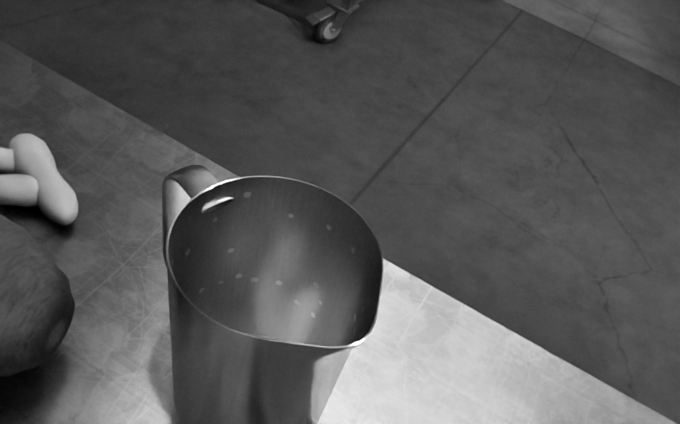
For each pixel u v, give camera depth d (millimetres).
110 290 466
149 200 526
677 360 1589
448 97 2115
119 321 452
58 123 563
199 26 2116
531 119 2124
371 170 1825
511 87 2222
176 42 2039
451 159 1919
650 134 2206
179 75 1938
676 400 1510
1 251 376
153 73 1922
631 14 2778
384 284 516
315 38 2191
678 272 1793
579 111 2209
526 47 2414
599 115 2218
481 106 2117
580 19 2647
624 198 1956
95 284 467
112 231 500
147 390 423
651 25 2750
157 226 511
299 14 2268
